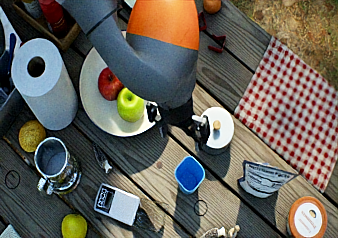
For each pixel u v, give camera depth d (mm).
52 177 1162
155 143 1319
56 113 1228
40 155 1202
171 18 807
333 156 1627
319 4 2268
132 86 832
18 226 1260
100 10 775
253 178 1179
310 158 1626
